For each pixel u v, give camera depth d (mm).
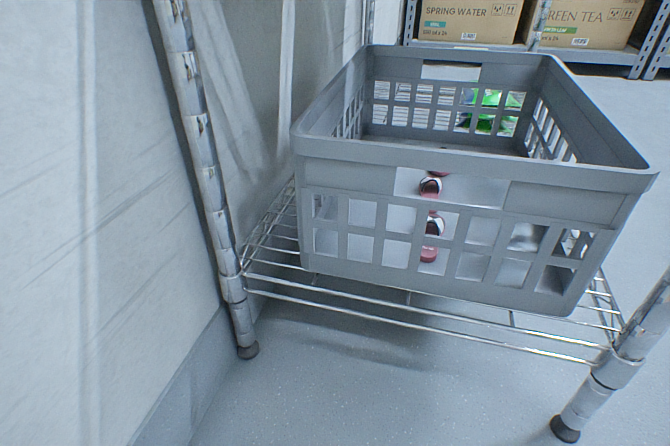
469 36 1745
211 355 466
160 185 330
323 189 364
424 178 569
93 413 297
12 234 214
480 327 570
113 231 286
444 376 505
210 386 477
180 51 287
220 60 388
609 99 1416
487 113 662
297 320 580
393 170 333
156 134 315
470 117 731
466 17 1704
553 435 444
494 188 579
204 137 330
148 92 298
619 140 342
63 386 265
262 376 504
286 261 684
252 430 448
